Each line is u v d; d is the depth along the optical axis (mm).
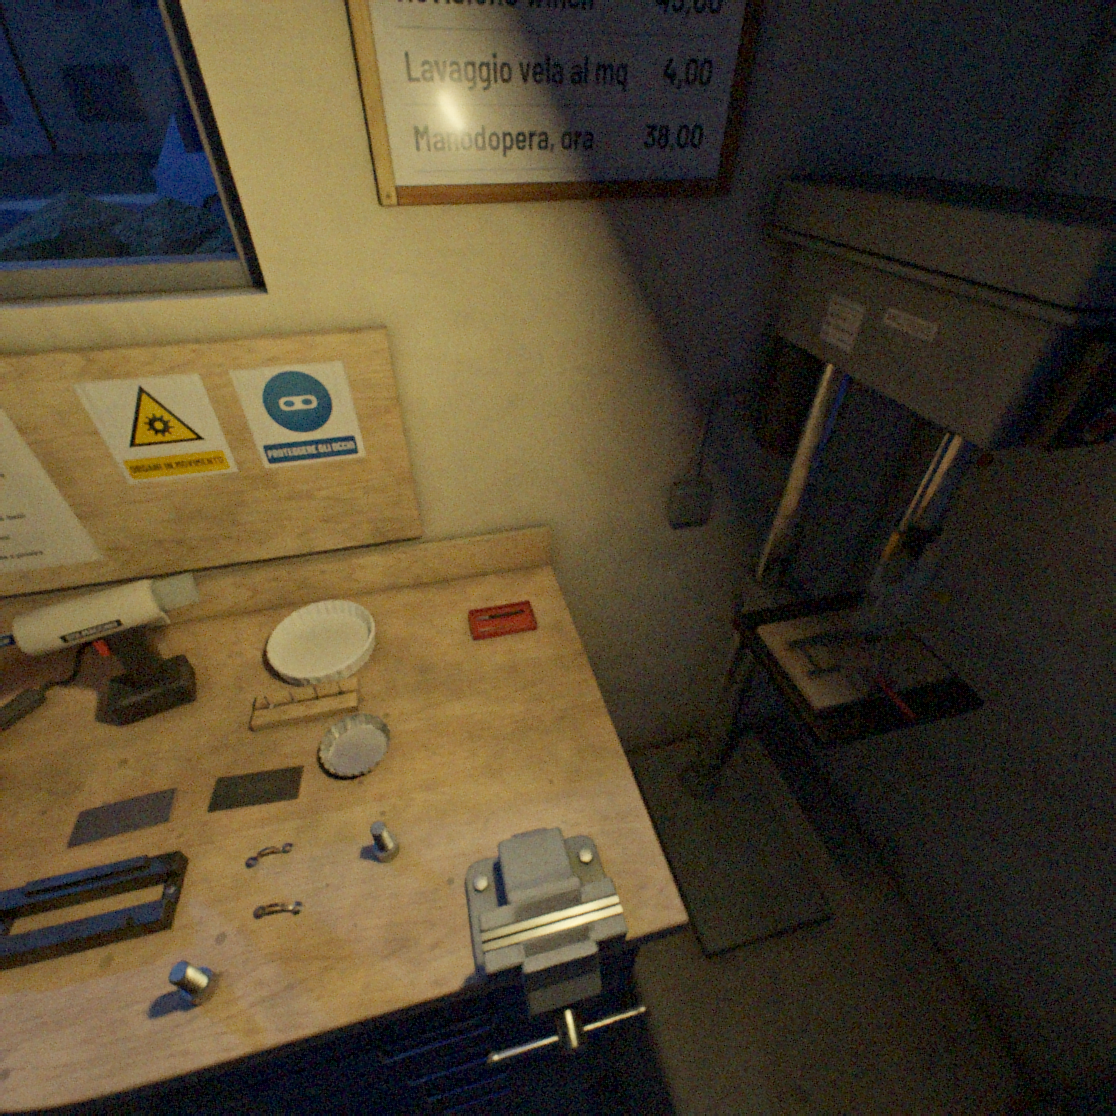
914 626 1292
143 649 801
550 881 561
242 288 770
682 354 951
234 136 637
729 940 1344
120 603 745
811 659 904
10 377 710
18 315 690
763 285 909
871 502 1314
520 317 845
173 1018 570
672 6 654
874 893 1469
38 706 860
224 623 1015
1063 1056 1091
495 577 1119
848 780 1609
